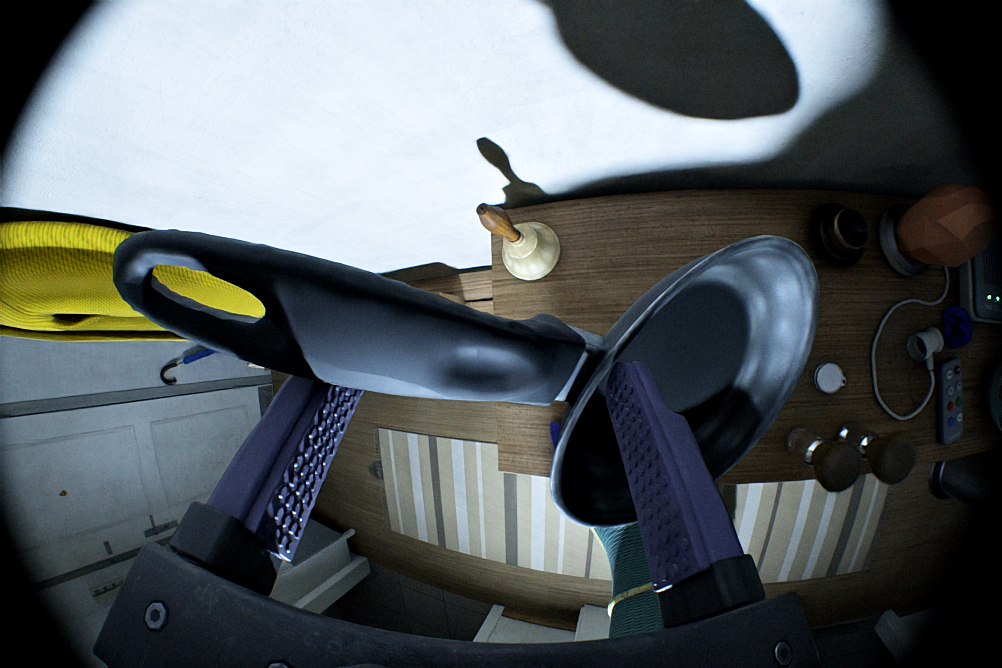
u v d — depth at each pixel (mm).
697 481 63
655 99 194
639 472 79
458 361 83
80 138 103
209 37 94
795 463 278
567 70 175
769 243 98
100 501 794
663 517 63
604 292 375
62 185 134
